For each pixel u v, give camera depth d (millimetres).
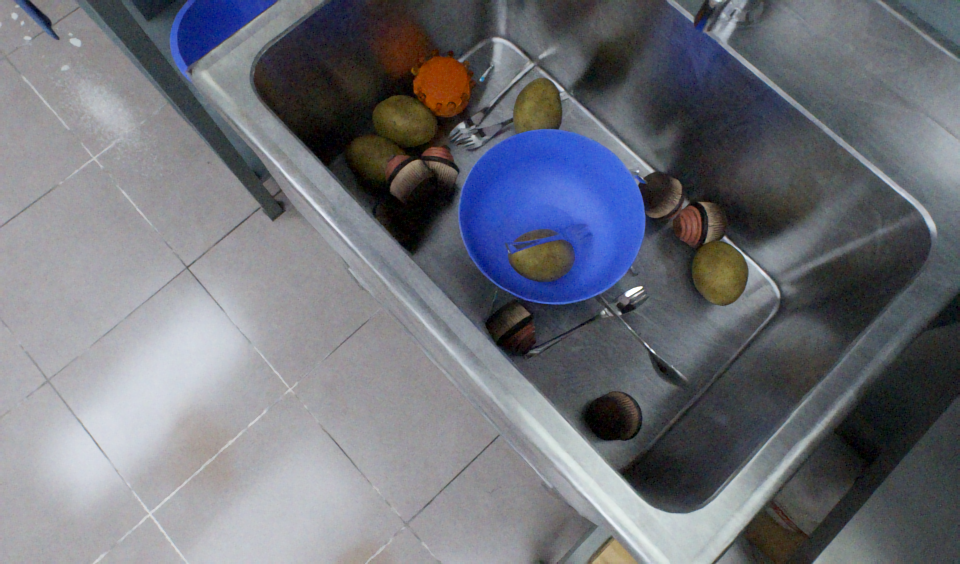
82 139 1481
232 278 1390
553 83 783
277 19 599
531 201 803
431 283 530
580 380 751
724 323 768
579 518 1257
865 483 474
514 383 508
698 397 742
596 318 760
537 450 501
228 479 1280
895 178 553
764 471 489
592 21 711
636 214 713
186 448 1297
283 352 1347
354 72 720
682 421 718
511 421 502
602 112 821
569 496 663
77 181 1453
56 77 1524
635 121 779
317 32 627
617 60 725
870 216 595
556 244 719
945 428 467
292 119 692
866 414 1031
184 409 1317
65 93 1513
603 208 775
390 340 1352
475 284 782
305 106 701
